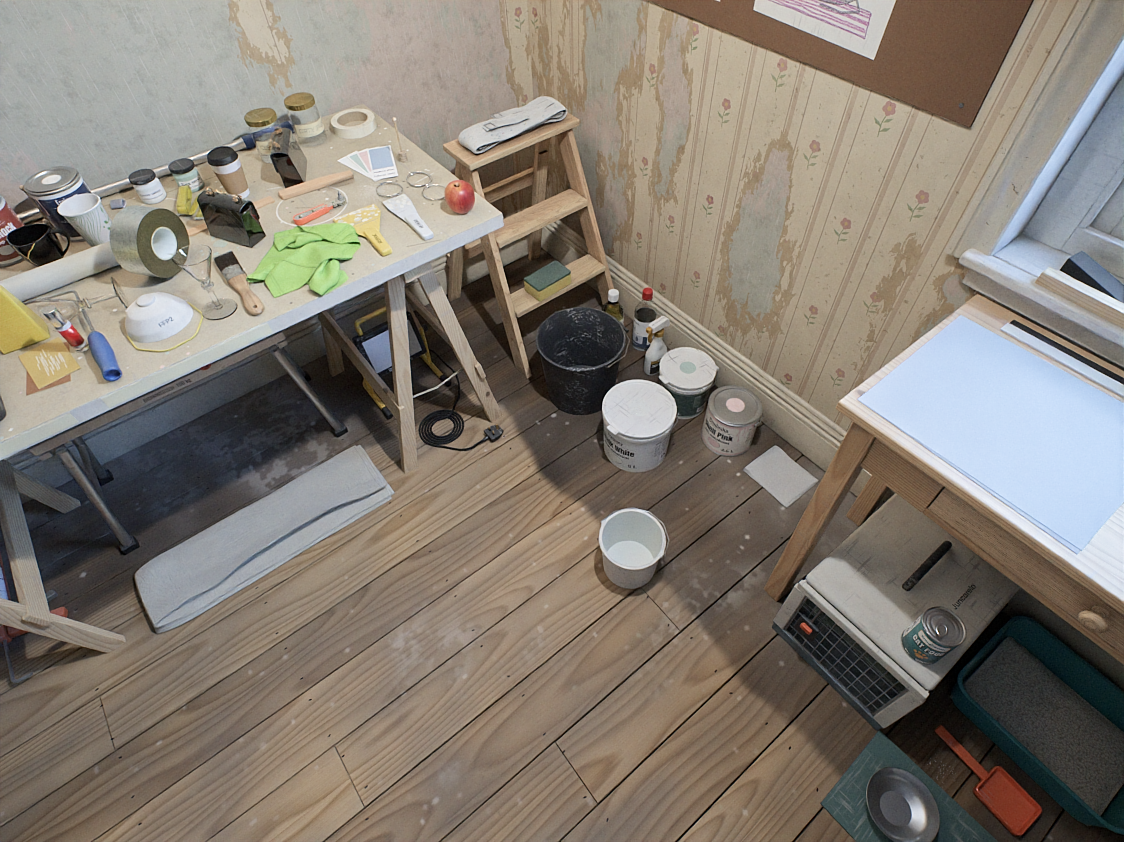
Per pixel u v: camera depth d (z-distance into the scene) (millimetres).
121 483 1967
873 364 1594
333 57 1722
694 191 1796
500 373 2212
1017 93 1073
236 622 1676
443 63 1923
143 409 1977
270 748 1484
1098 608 928
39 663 1625
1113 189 1123
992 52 1068
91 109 1470
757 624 1632
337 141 1680
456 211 1436
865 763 1427
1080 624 970
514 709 1521
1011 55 1054
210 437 2070
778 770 1425
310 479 1936
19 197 1486
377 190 1515
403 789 1423
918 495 1099
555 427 2054
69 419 1120
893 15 1160
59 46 1372
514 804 1398
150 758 1479
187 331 1231
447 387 2178
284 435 2066
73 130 1473
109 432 1954
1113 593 873
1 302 1156
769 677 1550
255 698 1555
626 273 2258
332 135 1701
